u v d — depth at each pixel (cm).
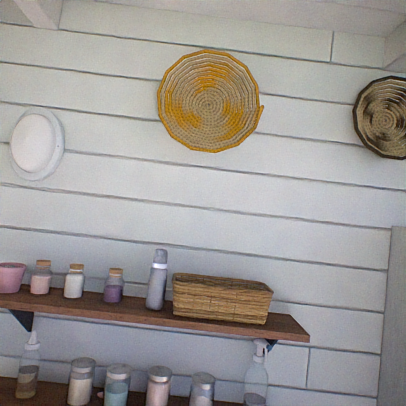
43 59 112.0
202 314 92.5
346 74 113.7
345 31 113.5
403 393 95.5
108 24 113.1
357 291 109.7
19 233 108.7
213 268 109.2
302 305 109.1
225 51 113.5
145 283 108.7
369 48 114.3
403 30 103.4
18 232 108.7
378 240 110.7
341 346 108.6
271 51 113.6
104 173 110.3
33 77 111.6
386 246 110.6
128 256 108.9
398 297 102.8
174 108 107.3
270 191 110.9
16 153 102.5
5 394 96.6
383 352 107.0
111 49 112.6
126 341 107.5
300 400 107.4
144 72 112.4
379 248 110.5
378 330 109.1
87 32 113.3
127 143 111.0
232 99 109.7
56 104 111.2
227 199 110.5
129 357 107.2
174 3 109.2
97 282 108.3
